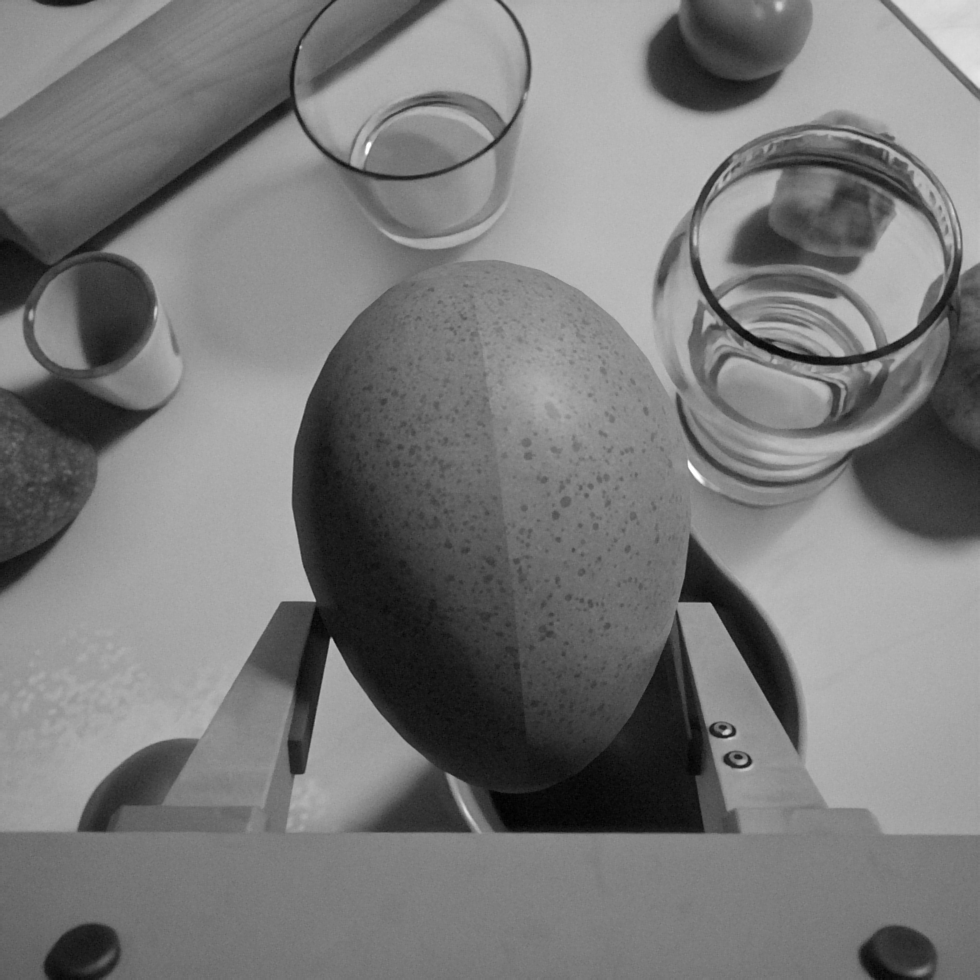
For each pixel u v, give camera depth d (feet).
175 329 1.733
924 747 1.486
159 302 1.536
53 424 1.573
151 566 1.629
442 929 0.412
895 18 1.803
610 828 1.466
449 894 0.425
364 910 0.419
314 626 0.661
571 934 0.411
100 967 0.393
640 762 1.487
